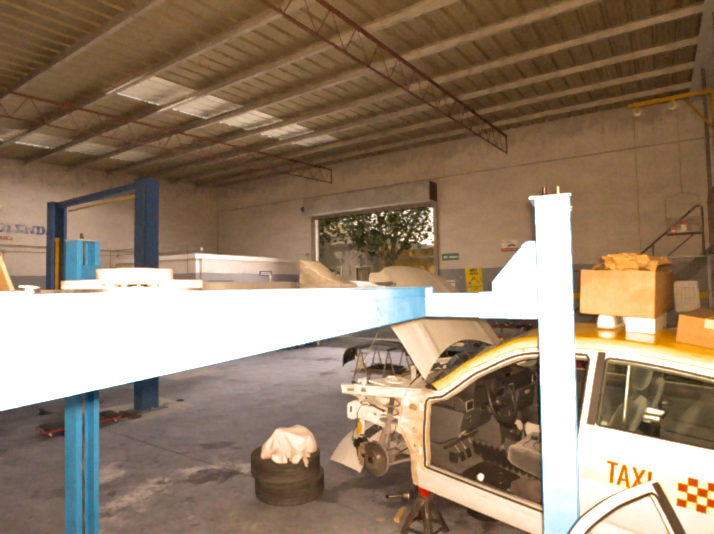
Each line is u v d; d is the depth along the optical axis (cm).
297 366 1068.4
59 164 1234.6
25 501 398.0
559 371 183.2
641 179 944.0
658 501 188.4
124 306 71.0
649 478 235.3
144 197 705.3
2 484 433.1
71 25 560.0
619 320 312.1
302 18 568.0
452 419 334.3
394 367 842.5
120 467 474.6
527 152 1074.7
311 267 155.0
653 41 673.2
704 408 349.3
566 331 182.6
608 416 394.8
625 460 243.1
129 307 71.7
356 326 144.9
